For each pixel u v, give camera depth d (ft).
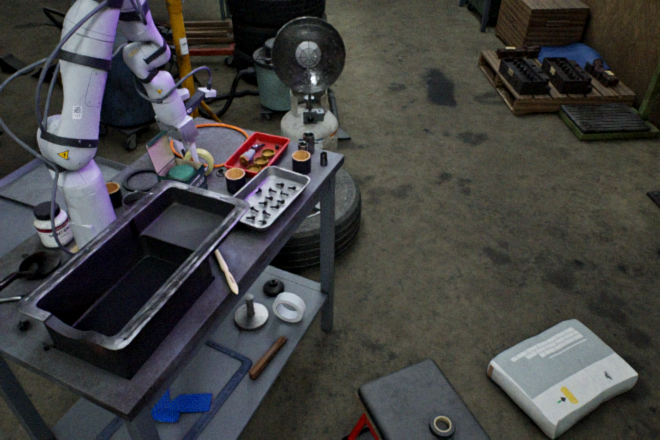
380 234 8.324
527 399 5.762
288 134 9.048
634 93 11.383
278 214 4.328
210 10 16.564
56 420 5.842
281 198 4.654
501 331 6.855
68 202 3.750
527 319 7.014
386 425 4.452
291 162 5.155
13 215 8.605
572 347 6.190
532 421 5.882
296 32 8.275
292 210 4.571
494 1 15.070
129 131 9.916
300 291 6.397
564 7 12.865
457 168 9.790
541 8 12.791
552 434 5.622
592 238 8.294
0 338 3.489
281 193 4.643
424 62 13.565
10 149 10.165
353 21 15.898
